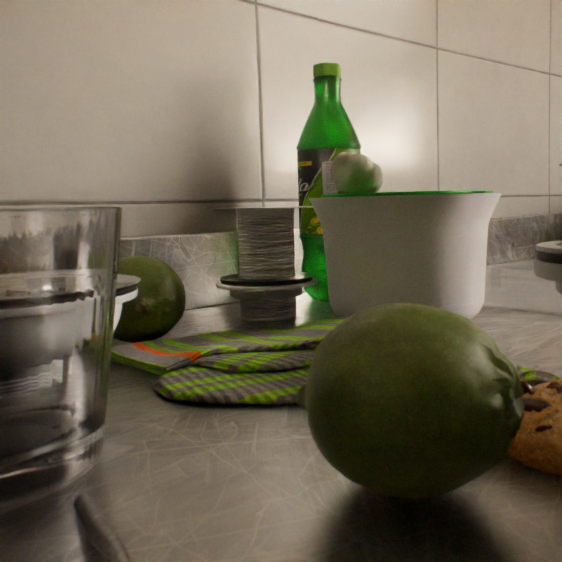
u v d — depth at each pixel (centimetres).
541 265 39.0
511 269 89.0
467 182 94.0
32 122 52.4
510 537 18.8
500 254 97.0
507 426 19.4
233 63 65.4
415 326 19.9
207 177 63.4
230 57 65.2
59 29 53.8
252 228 53.0
